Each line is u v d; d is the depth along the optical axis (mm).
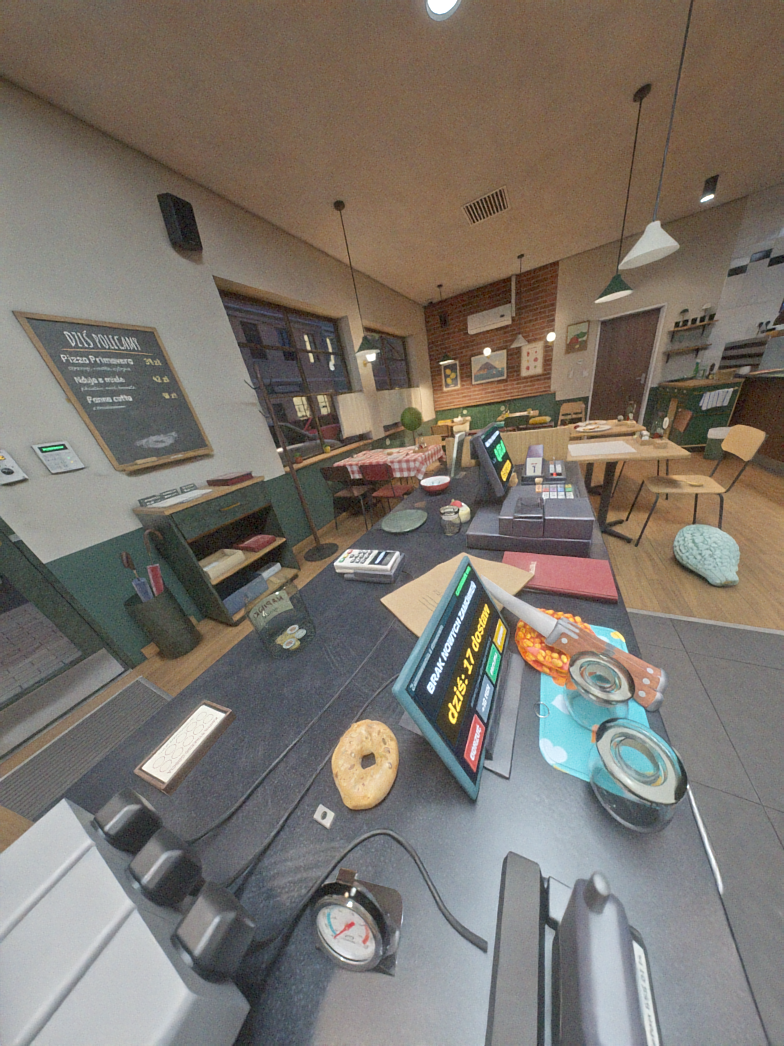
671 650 1341
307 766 352
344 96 1602
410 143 1970
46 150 1395
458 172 2309
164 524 1651
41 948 155
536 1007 167
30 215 1363
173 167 1838
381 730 356
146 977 141
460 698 314
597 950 120
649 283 4178
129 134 1600
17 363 1354
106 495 1656
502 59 1558
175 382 1922
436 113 1792
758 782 896
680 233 3850
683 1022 183
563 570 587
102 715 1525
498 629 434
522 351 5208
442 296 5183
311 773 345
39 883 179
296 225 2595
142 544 1819
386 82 1570
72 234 1485
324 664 492
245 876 275
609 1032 105
